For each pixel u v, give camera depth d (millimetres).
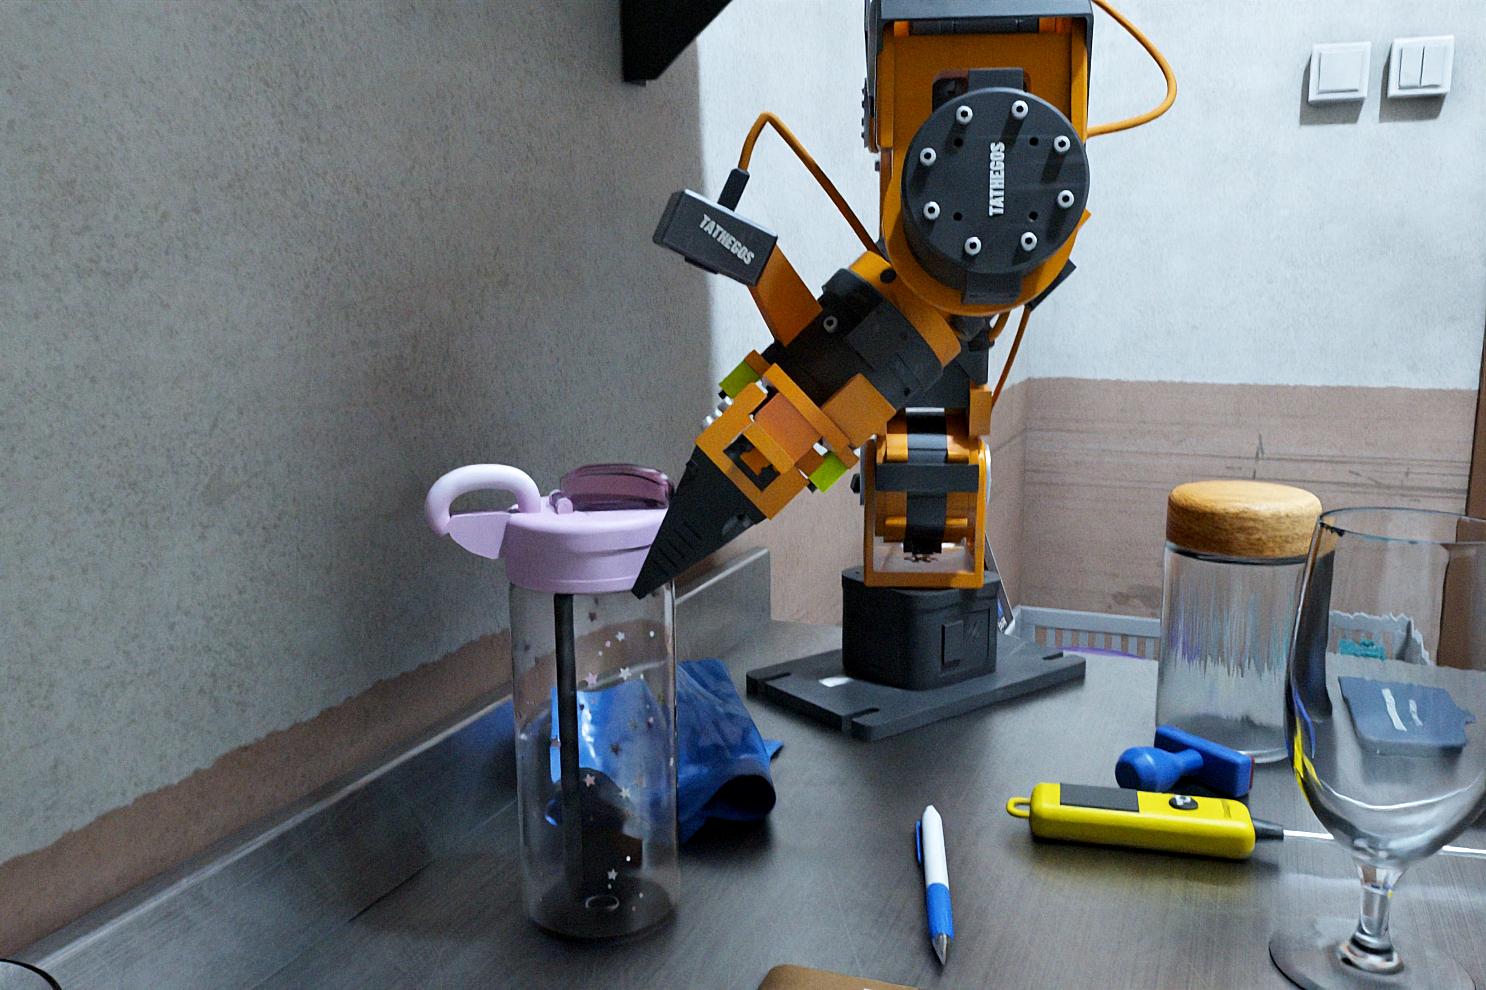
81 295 418
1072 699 808
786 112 1011
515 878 575
